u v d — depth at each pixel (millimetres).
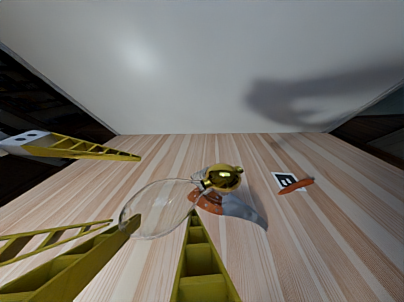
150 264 231
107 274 225
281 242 240
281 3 251
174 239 263
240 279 202
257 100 477
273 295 184
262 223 264
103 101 578
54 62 424
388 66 329
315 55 325
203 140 663
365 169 376
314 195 318
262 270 209
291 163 433
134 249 255
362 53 310
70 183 462
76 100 593
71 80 487
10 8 305
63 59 411
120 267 232
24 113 1228
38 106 1359
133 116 661
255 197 331
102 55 385
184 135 749
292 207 297
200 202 263
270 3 252
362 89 393
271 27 285
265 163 447
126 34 328
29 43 376
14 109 1165
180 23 296
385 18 254
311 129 598
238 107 520
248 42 315
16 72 1270
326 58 328
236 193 348
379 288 180
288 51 323
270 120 572
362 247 221
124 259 242
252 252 231
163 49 351
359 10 248
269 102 479
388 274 191
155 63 390
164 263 230
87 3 282
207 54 350
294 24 276
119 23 308
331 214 274
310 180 339
